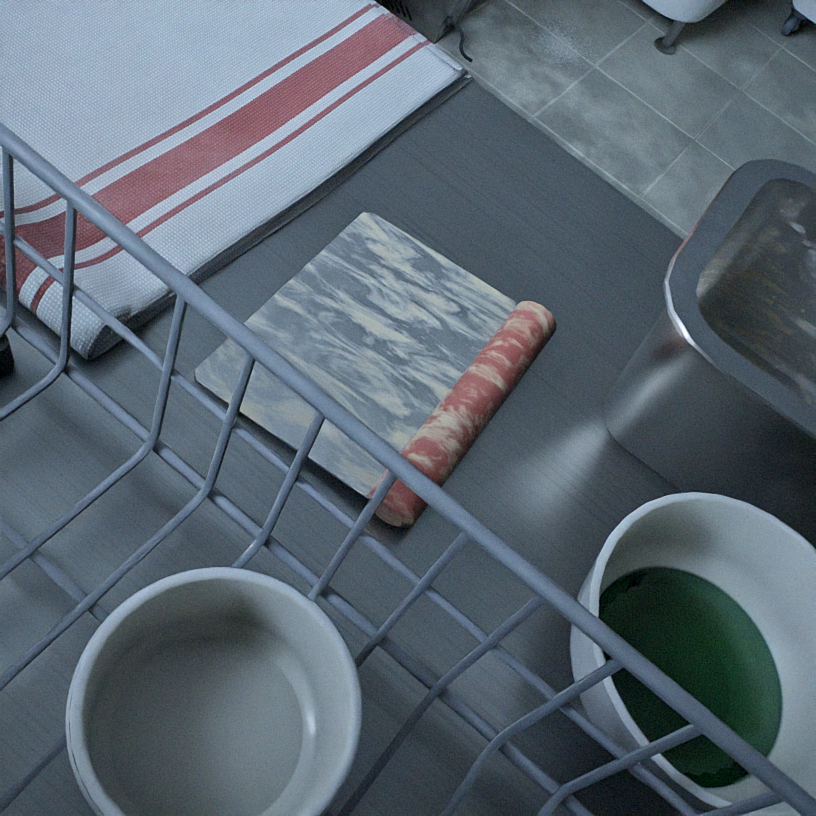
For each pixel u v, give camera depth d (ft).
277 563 1.264
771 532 1.284
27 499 1.209
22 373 1.296
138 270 1.407
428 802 1.163
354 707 0.965
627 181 6.621
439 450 1.353
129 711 1.024
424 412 1.423
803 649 1.301
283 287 1.499
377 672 1.228
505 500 1.423
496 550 0.903
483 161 1.802
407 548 1.333
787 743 1.250
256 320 1.449
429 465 1.335
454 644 1.279
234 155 1.592
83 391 1.309
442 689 1.139
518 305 1.574
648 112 7.118
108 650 0.957
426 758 1.190
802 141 7.535
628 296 1.729
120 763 0.995
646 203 6.566
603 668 0.922
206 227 1.487
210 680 1.066
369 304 1.519
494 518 1.401
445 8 6.477
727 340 1.728
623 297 1.724
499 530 1.393
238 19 1.775
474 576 1.341
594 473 1.498
